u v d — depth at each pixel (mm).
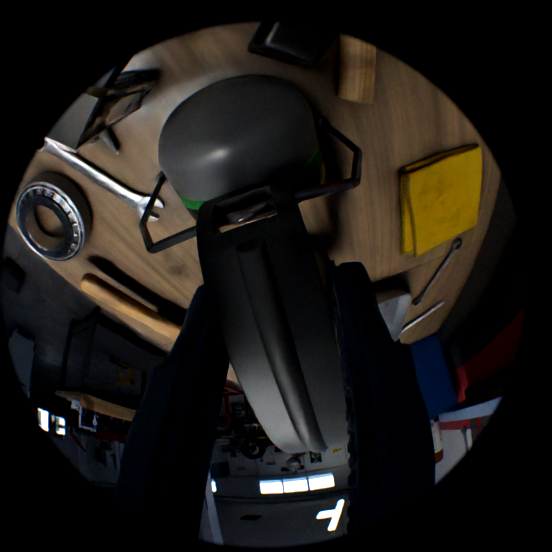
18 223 150
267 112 78
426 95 125
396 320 451
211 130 81
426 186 205
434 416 512
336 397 65
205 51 102
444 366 584
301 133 85
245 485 7003
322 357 62
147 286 306
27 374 1748
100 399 1405
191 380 51
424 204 227
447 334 573
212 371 61
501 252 248
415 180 195
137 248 251
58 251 196
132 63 93
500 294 298
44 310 1736
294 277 60
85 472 4067
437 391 553
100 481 5146
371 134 172
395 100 138
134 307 281
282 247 61
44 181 132
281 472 6981
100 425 4578
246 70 122
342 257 306
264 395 67
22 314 1735
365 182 216
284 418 70
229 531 3364
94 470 5283
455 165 177
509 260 247
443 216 242
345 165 200
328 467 6526
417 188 207
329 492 5749
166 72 110
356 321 53
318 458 6882
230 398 5011
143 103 128
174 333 339
